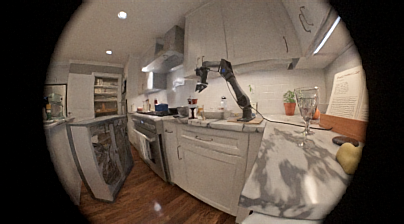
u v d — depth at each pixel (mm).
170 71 1819
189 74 1142
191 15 1094
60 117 500
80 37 765
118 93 2533
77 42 815
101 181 518
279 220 60
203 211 679
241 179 516
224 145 588
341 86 206
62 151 375
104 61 1959
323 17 136
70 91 1211
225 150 579
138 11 894
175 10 1053
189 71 1152
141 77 2153
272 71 886
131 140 2073
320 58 417
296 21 398
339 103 211
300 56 496
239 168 526
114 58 2002
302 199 58
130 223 400
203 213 655
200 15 1001
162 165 948
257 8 616
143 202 690
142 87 2101
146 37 1572
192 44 1108
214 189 650
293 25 469
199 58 1038
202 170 710
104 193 511
